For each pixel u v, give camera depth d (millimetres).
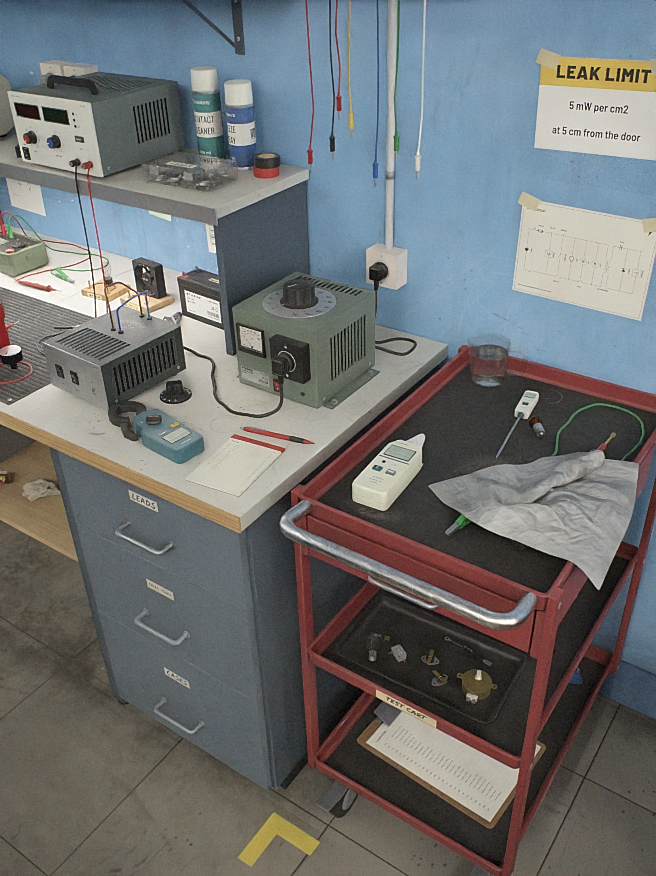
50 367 1617
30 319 1920
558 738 1723
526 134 1464
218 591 1469
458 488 1330
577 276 1532
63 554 2482
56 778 1855
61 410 1585
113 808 1791
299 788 1818
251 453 1438
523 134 1467
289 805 1785
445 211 1627
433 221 1653
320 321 1498
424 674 1470
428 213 1651
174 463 1428
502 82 1445
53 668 2119
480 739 1327
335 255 1834
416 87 1540
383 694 1420
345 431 1504
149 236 2154
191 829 1746
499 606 1162
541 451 1425
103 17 1893
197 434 1447
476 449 1435
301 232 1817
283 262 1796
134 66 1909
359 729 1755
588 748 1882
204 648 1599
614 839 1703
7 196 2424
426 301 1753
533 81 1414
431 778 1650
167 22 1796
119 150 1735
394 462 1348
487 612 1068
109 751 1910
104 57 1949
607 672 1827
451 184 1592
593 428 1480
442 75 1500
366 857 1685
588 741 1897
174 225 2081
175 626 1624
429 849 1696
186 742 1924
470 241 1627
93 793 1822
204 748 1815
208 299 1835
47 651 2167
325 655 1516
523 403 1520
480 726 1380
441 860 1676
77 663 2130
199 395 1617
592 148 1409
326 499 1330
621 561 1702
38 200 2347
